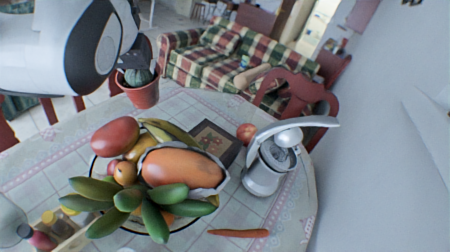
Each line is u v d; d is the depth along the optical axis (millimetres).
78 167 498
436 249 164
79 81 163
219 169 378
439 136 212
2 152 433
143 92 461
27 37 131
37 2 124
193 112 812
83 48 150
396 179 348
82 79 164
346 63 1867
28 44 131
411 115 318
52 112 570
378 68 882
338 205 544
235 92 1774
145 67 389
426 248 180
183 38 2070
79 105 662
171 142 389
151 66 409
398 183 333
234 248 453
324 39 3591
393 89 594
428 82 382
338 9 3142
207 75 1861
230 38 2094
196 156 366
